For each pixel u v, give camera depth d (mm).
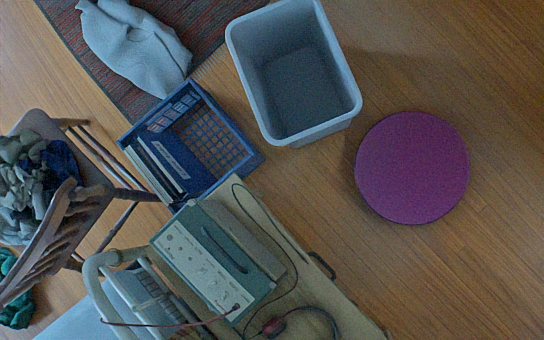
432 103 2308
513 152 2241
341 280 2128
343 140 2280
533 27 2379
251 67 2100
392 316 2081
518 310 2065
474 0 2420
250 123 2309
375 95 2325
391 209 2130
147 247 1748
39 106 2350
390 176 2164
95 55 2400
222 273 1466
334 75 2196
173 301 1743
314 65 2364
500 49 2359
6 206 1610
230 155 2276
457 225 2171
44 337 1530
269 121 1955
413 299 2097
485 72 2335
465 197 2200
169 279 1718
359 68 2357
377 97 2323
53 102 2353
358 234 2176
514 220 2166
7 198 1606
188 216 1512
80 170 1828
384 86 2334
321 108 2315
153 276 1767
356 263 2144
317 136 2138
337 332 1631
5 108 2350
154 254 1741
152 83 2332
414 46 2375
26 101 2357
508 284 2097
